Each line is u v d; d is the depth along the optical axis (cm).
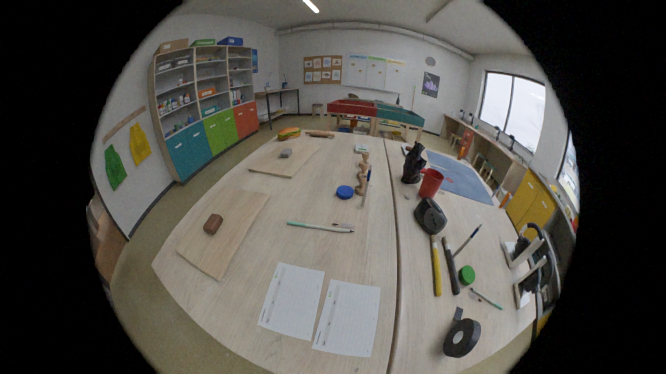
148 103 59.4
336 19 196.0
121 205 49.5
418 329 18.9
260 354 15.0
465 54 154.5
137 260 51.8
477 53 122.8
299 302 24.2
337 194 47.1
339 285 27.4
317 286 27.0
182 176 140.3
